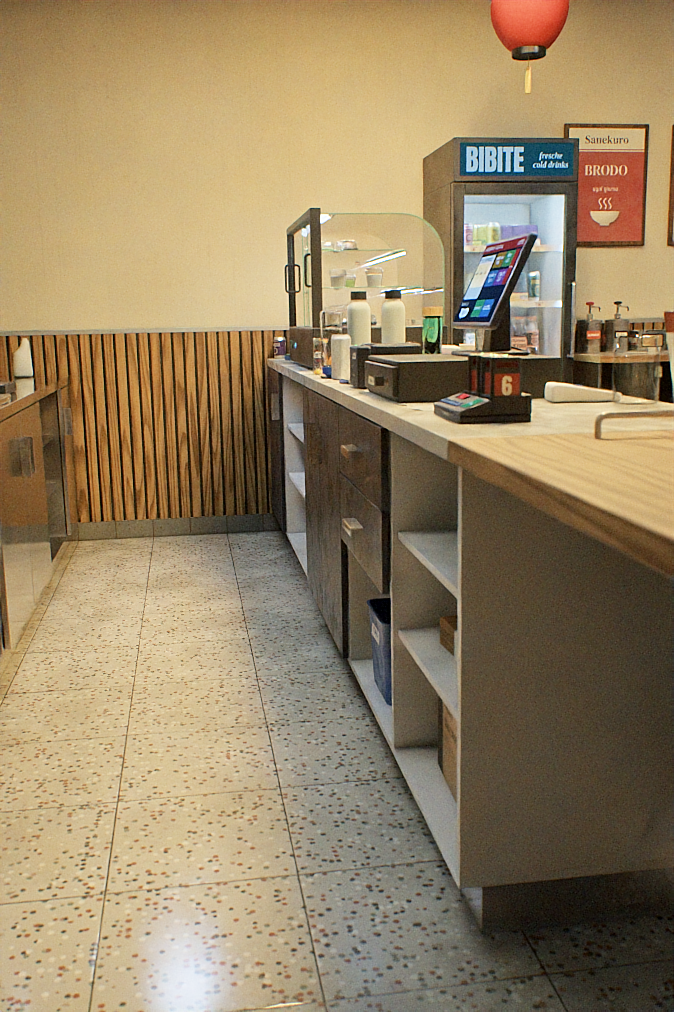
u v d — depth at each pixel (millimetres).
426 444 1830
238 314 5243
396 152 5211
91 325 5142
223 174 5101
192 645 3576
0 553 3009
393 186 5241
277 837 2237
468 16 5138
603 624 1789
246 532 5464
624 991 1707
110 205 5047
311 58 5061
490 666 1771
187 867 2122
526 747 1812
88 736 2805
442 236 4904
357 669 2960
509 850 1846
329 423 3091
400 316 3289
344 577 2998
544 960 1793
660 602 1798
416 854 2155
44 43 4862
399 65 5132
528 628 1769
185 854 2174
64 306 5104
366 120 5158
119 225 5071
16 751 2716
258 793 2447
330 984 1740
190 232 5130
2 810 2387
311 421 3539
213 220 5136
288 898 2001
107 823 2315
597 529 1075
